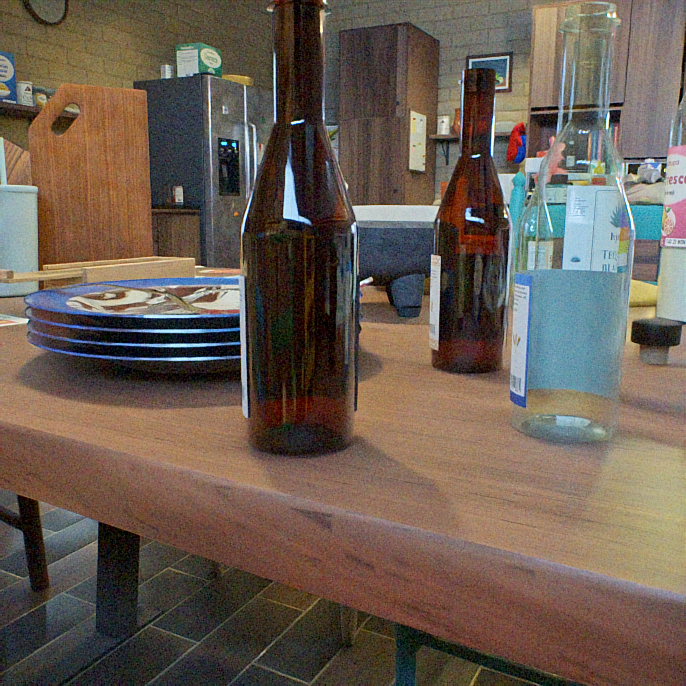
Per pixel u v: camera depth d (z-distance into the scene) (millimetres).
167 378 505
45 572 1627
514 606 254
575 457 350
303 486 309
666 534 266
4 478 417
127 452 350
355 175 5431
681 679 232
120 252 1071
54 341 526
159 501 343
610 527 272
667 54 4320
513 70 5370
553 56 4628
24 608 1549
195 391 470
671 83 4334
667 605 224
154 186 4894
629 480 320
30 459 392
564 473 328
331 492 303
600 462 343
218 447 359
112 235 1062
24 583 1652
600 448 364
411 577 275
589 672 249
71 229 1034
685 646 226
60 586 1641
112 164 1045
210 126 4600
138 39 4904
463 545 259
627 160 4537
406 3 5678
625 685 244
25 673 1317
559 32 4589
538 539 261
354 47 5272
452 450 358
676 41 4287
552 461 344
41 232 1016
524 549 253
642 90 4415
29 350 600
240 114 4866
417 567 271
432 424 402
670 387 495
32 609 1546
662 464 341
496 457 349
